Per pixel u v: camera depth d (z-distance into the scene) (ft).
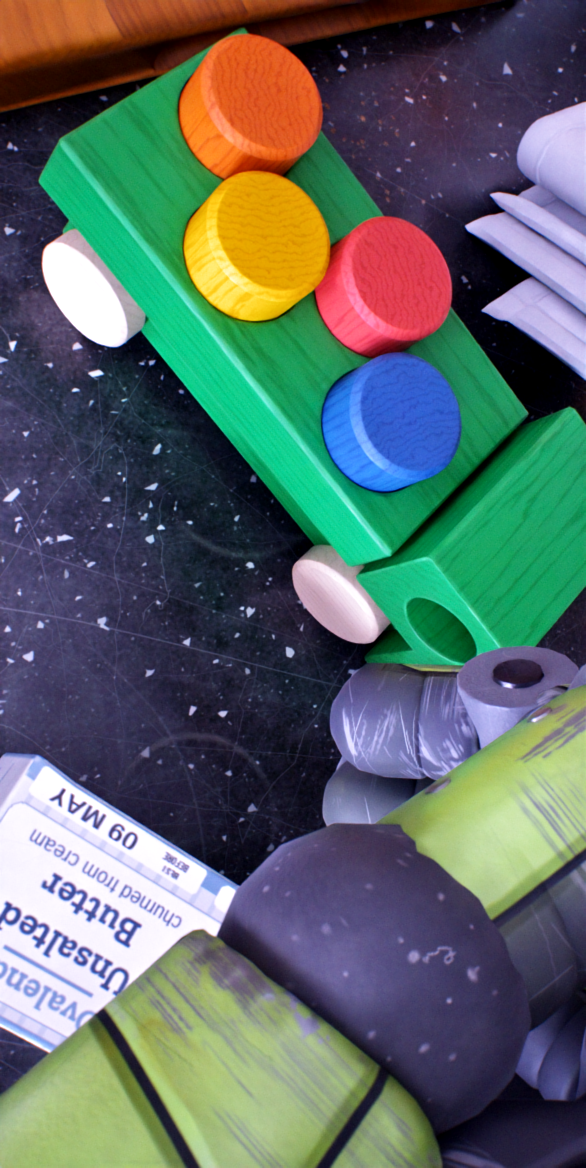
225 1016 0.211
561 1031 0.425
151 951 0.929
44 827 0.900
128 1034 0.214
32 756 0.912
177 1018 0.213
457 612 0.975
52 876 0.898
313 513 1.029
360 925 0.221
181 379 1.105
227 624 1.142
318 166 1.004
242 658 1.145
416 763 0.423
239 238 0.892
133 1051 0.209
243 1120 0.196
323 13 1.253
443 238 1.338
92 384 1.105
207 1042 0.207
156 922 0.934
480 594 0.964
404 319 0.960
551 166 1.264
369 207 1.025
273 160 0.925
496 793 0.247
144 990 0.226
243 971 0.219
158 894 0.938
